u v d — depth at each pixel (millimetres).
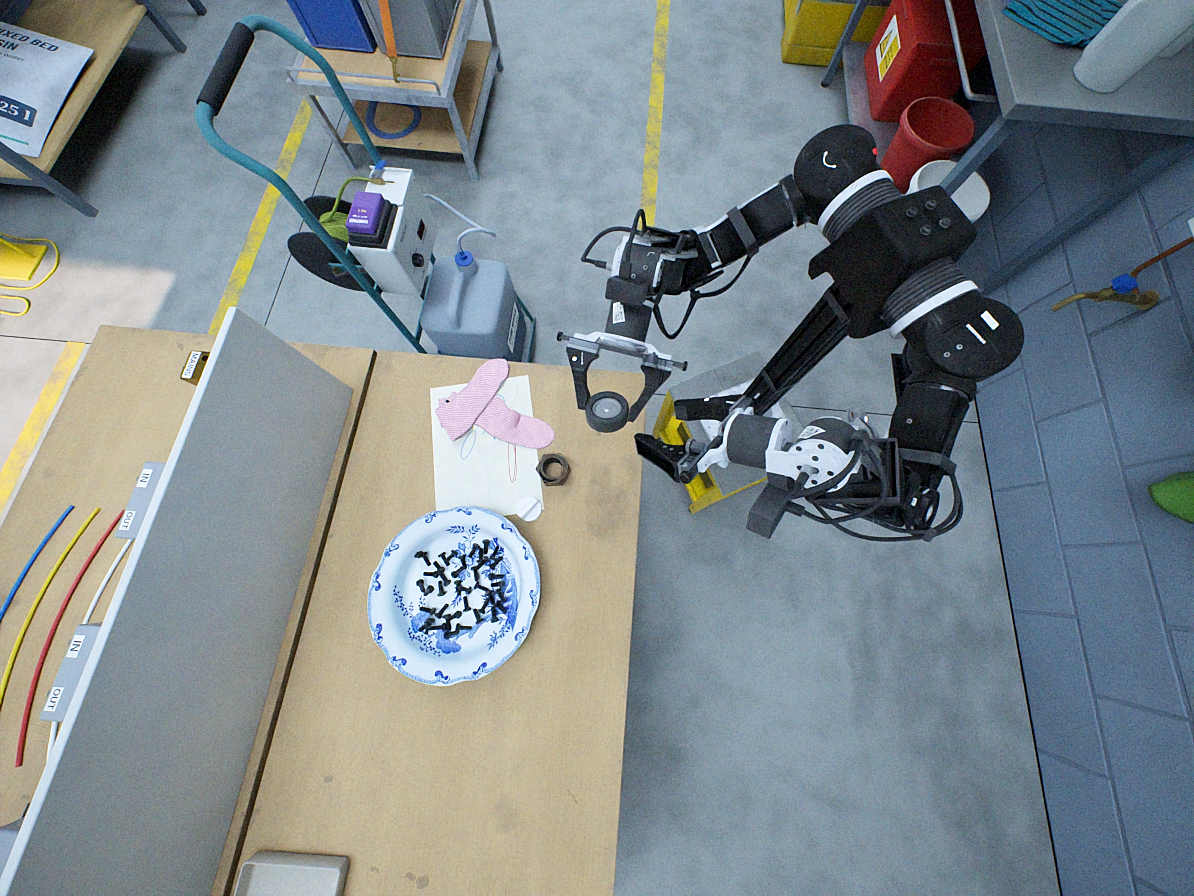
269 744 724
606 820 699
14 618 753
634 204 2068
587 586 802
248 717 696
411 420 883
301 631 778
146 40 2269
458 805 698
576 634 777
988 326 505
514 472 859
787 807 1384
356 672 748
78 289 1832
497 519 777
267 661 726
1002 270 1680
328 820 686
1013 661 1535
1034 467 1547
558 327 1860
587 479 860
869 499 430
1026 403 1599
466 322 1341
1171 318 1197
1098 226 1405
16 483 1592
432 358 925
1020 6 1171
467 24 1798
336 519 821
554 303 1894
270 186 2023
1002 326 501
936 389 524
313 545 806
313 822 684
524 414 895
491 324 1343
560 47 2364
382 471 851
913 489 463
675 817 1366
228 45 767
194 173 2029
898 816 1388
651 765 1405
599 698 749
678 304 1915
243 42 784
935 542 1648
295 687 738
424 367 918
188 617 579
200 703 609
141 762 535
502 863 678
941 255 524
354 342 1806
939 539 1652
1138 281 1282
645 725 1437
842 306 667
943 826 1384
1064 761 1370
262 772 714
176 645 566
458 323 1315
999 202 1795
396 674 749
